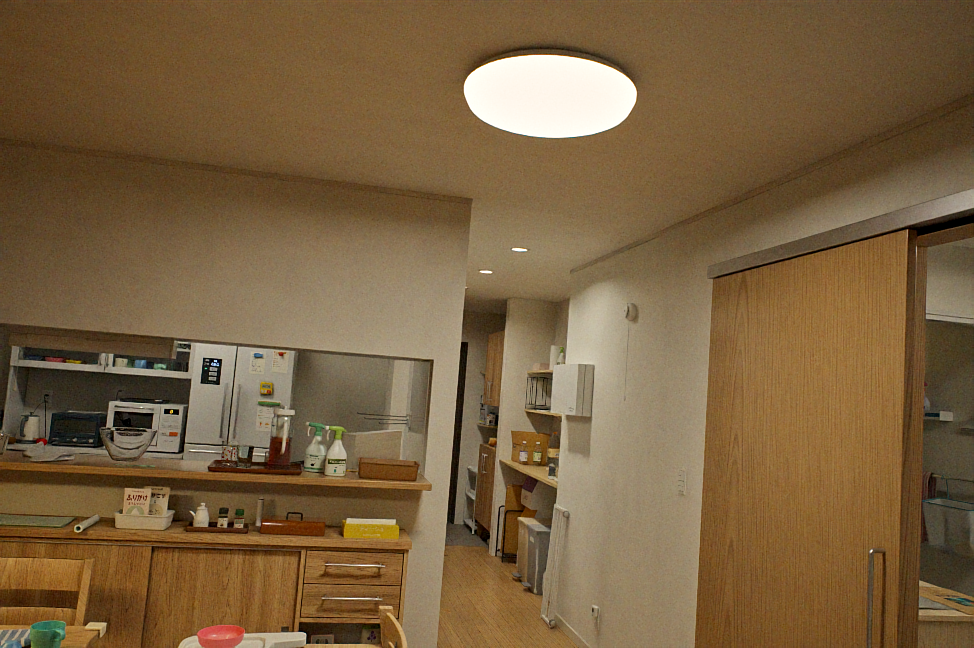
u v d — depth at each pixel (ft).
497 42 6.510
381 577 10.303
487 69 6.715
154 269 10.837
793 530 8.518
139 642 9.640
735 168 9.391
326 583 10.150
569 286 20.304
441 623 15.844
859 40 5.999
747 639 9.191
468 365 28.265
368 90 7.797
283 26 6.519
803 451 8.475
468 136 8.969
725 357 10.311
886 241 7.508
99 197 10.754
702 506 10.541
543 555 18.757
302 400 19.238
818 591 8.010
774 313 9.276
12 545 9.421
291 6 6.157
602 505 14.537
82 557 9.575
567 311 22.789
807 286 8.684
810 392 8.452
